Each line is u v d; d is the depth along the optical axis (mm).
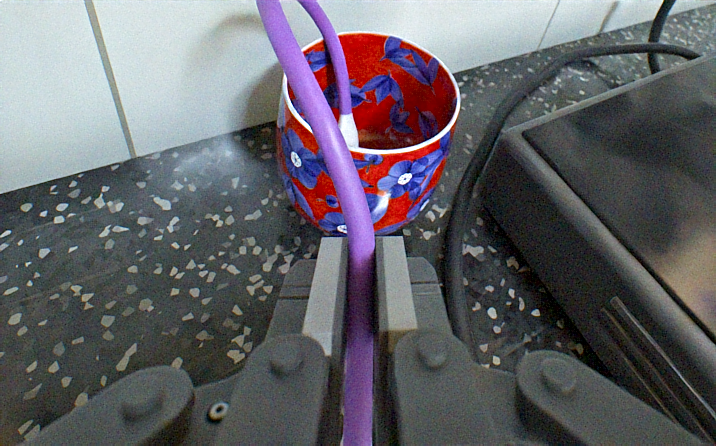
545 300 216
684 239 178
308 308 83
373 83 241
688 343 153
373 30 269
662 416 61
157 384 62
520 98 324
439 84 215
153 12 193
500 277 220
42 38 176
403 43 220
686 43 445
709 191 202
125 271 192
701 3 518
